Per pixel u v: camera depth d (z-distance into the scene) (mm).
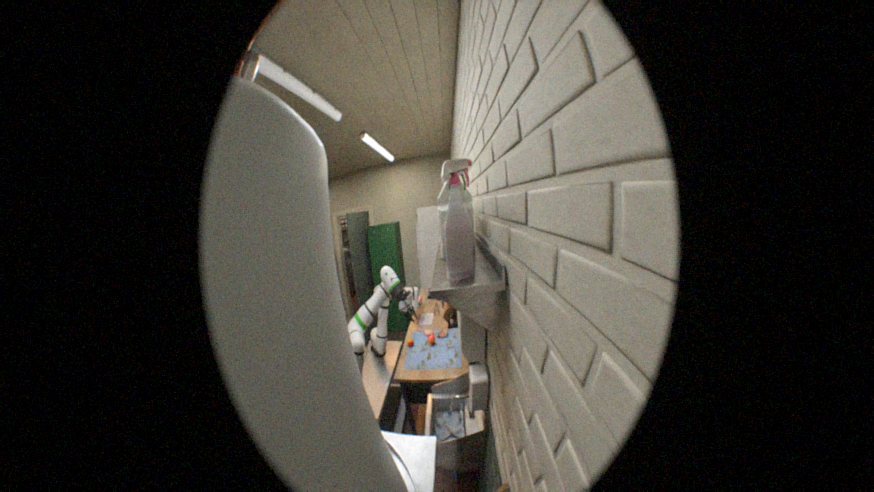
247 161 50
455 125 1657
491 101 436
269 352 59
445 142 2824
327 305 142
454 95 1424
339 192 3598
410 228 3629
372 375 1476
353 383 164
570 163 163
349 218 2756
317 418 83
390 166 3491
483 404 698
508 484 290
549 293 243
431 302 2475
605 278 116
